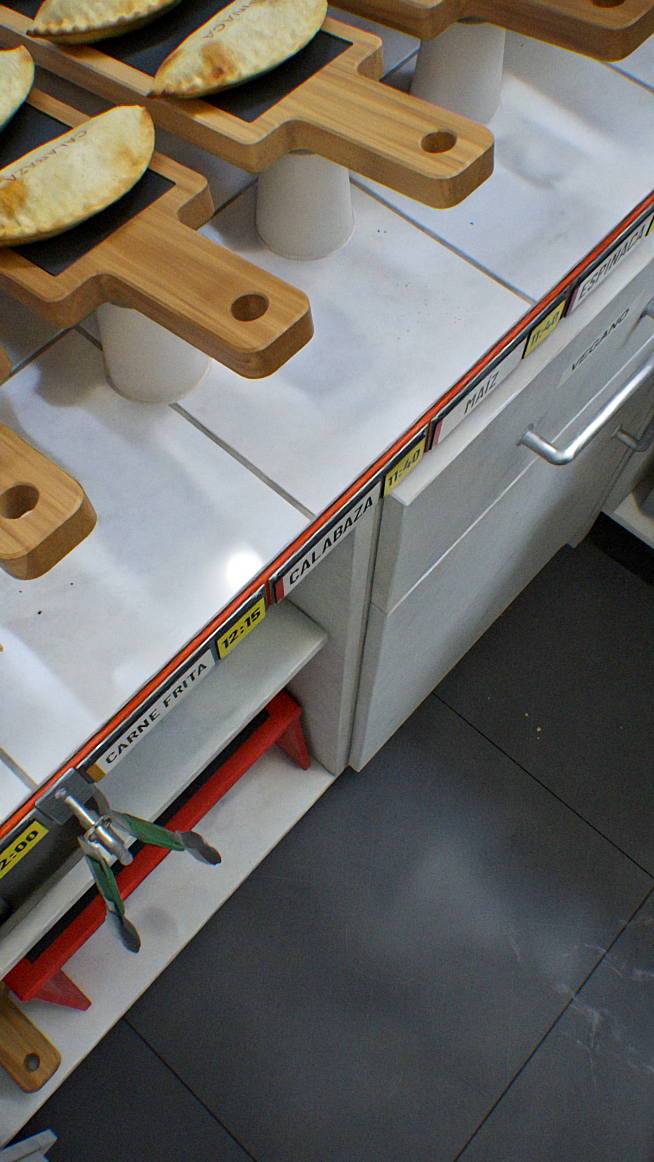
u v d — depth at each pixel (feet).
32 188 1.530
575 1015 4.079
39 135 1.767
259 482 1.763
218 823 4.006
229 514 1.736
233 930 4.202
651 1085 3.977
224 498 1.749
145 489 1.755
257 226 1.998
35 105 1.815
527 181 2.067
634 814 4.421
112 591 1.673
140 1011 4.070
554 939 4.200
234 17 1.706
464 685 4.664
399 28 1.887
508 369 1.984
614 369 2.701
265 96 1.732
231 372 1.861
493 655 4.728
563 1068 3.998
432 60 2.009
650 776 4.492
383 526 2.076
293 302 1.458
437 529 2.276
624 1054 4.021
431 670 3.792
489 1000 4.099
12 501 1.363
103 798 2.336
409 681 3.521
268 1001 4.089
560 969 4.151
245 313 1.513
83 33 1.825
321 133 1.676
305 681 3.262
